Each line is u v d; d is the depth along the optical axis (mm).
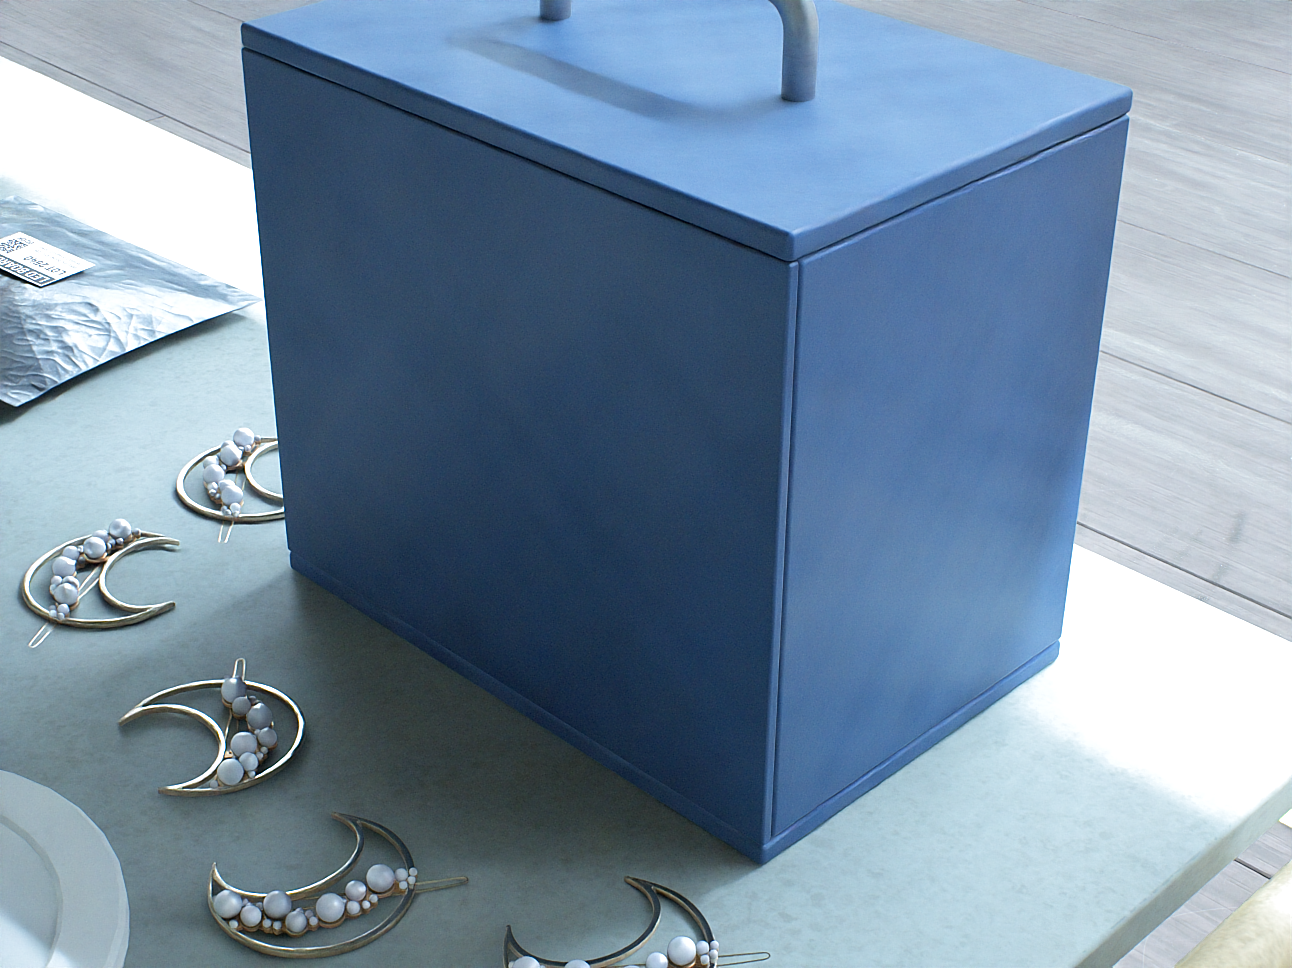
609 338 570
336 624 714
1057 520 662
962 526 619
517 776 644
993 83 600
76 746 655
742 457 548
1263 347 1328
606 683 630
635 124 570
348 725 665
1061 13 1909
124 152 1084
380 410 664
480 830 622
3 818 557
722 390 544
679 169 542
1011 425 618
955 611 635
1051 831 623
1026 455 631
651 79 601
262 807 630
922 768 649
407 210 615
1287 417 1248
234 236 993
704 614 584
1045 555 665
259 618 717
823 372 538
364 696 679
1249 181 1566
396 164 610
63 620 711
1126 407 1257
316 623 715
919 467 589
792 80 584
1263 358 1315
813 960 576
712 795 612
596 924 587
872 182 536
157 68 1762
